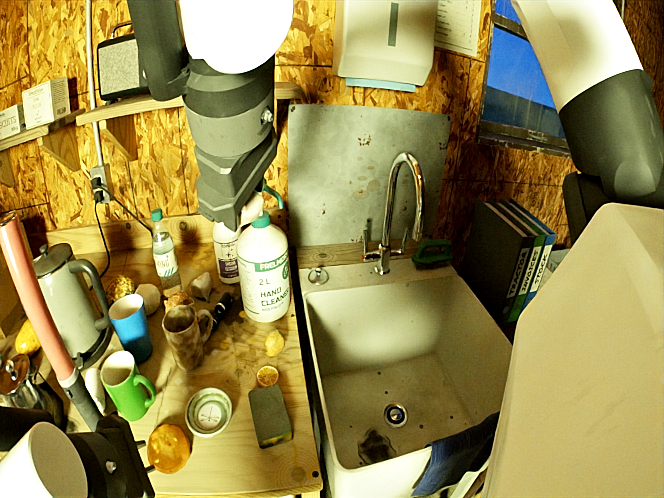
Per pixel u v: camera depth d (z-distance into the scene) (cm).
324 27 80.4
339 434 86.4
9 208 65.3
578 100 17.0
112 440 25.0
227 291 78.8
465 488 87.5
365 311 96.8
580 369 6.6
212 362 59.8
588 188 18.2
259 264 64.0
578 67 16.2
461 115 104.1
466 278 113.1
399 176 107.9
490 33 91.9
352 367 105.2
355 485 52.3
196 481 39.5
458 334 101.0
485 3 86.8
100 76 55.3
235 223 35.8
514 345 12.3
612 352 5.8
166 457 40.1
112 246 86.2
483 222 101.2
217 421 48.5
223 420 48.7
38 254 75.6
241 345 64.9
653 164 13.4
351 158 100.4
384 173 105.9
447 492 118.6
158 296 68.3
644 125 13.5
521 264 87.2
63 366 30.8
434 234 123.9
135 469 26.8
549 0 16.3
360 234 113.9
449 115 102.5
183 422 47.5
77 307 47.9
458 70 96.2
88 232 81.0
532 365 8.9
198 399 50.5
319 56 83.9
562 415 6.1
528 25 19.6
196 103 20.4
